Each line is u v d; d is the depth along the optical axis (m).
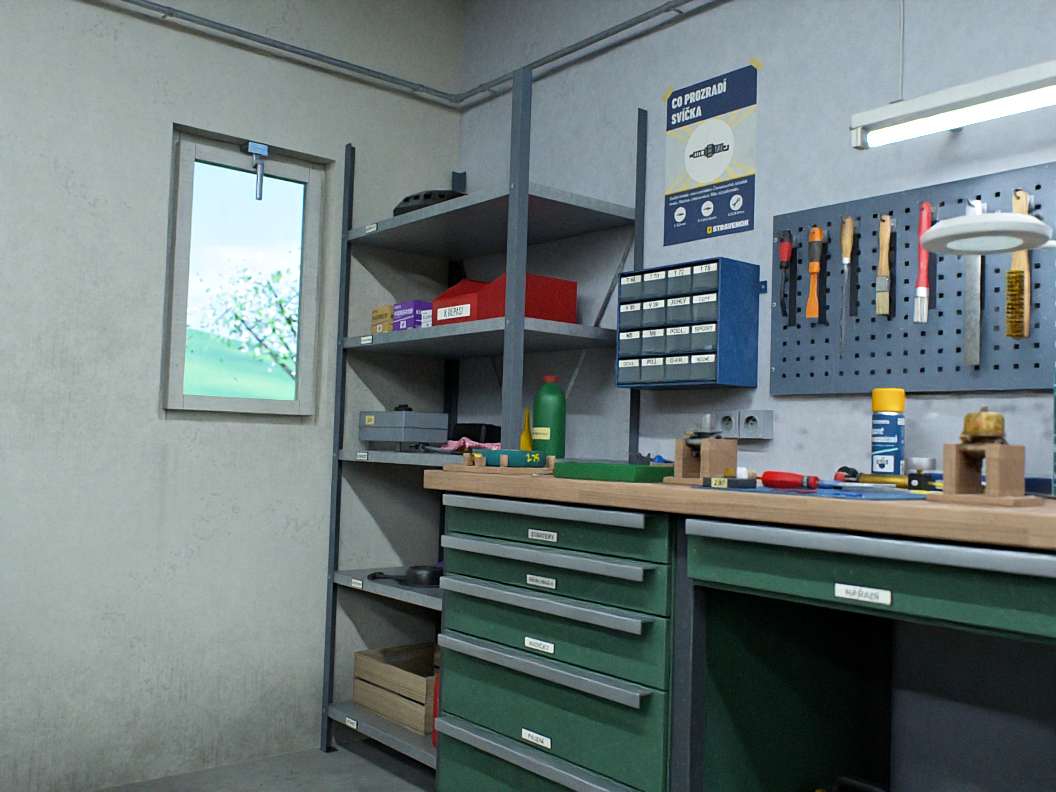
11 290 2.506
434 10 3.358
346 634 3.102
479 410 3.236
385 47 3.230
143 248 2.720
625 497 1.697
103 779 2.629
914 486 1.777
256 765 2.852
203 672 2.807
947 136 2.028
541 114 3.070
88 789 2.604
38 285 2.547
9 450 2.497
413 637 3.261
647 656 1.684
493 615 2.022
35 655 2.528
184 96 2.800
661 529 1.675
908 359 2.047
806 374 2.238
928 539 1.305
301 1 3.039
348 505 3.114
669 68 2.653
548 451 2.559
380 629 3.181
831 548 1.379
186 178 2.826
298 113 3.026
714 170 2.509
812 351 2.229
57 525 2.566
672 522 1.678
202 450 2.816
